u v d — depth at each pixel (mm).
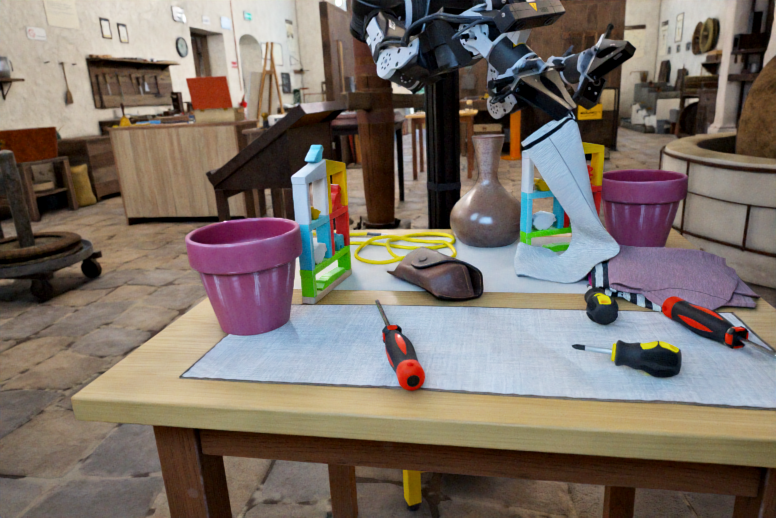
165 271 3505
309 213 756
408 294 811
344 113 4741
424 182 6405
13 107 5670
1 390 2113
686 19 10661
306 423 526
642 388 529
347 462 601
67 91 6333
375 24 1099
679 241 1002
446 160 1295
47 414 1920
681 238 1020
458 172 1314
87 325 2694
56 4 6213
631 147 8711
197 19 9187
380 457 591
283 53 12957
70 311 2897
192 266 668
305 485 1502
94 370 2228
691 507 1356
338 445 597
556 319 695
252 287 663
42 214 5690
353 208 5155
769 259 2694
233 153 4557
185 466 635
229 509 703
